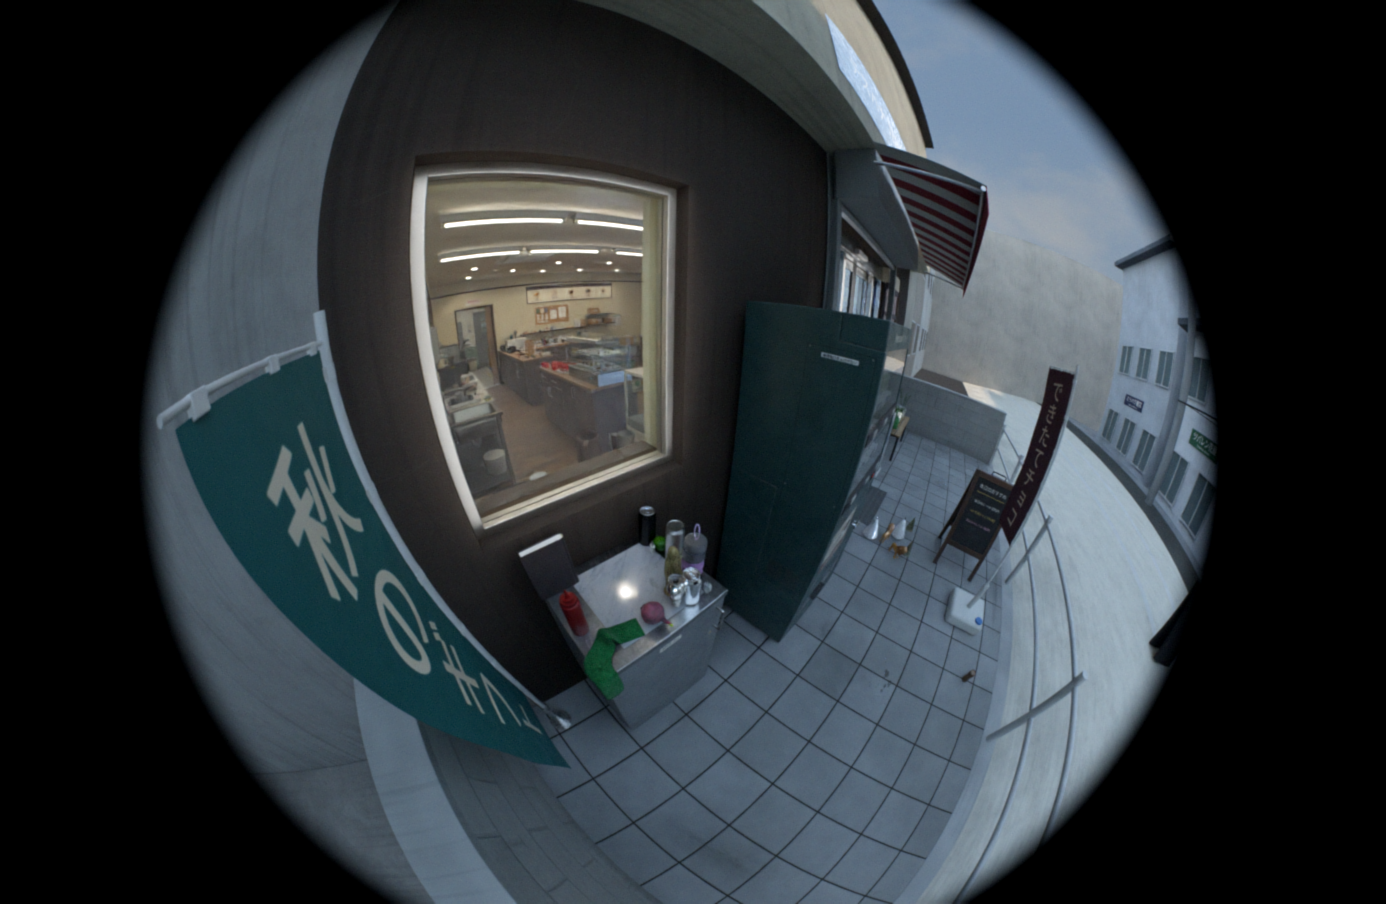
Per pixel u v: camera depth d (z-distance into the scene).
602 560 1.056
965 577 1.758
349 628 0.150
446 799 0.212
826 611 1.747
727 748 1.011
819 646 1.516
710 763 0.941
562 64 0.300
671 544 1.000
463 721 0.264
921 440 4.349
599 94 0.418
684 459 1.226
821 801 0.661
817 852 0.396
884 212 1.223
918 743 0.775
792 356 1.015
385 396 0.456
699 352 1.065
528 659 1.007
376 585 0.261
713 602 0.910
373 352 0.405
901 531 2.270
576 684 1.308
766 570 1.443
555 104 0.379
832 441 1.000
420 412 0.528
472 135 0.317
